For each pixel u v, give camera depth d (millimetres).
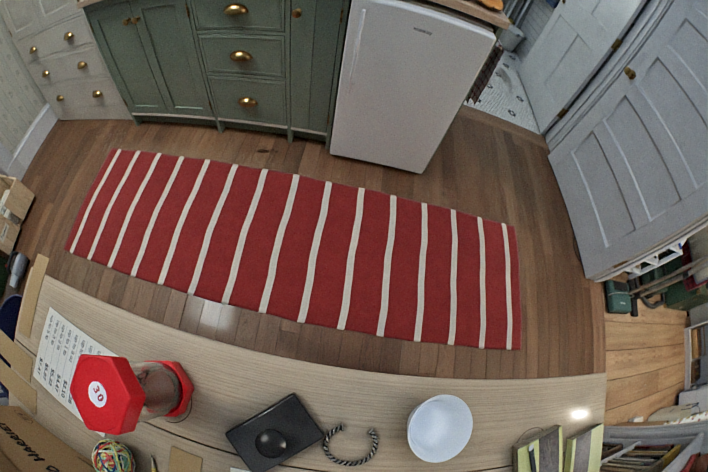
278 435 273
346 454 319
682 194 691
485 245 1358
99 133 1337
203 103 1224
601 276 1321
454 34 733
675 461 259
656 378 1164
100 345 315
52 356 283
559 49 1532
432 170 1500
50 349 286
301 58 976
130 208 1180
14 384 232
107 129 1355
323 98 1154
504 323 1210
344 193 1361
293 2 757
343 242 1263
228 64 1013
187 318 1045
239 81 1097
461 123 1704
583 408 368
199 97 1188
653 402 1084
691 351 1211
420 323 1166
